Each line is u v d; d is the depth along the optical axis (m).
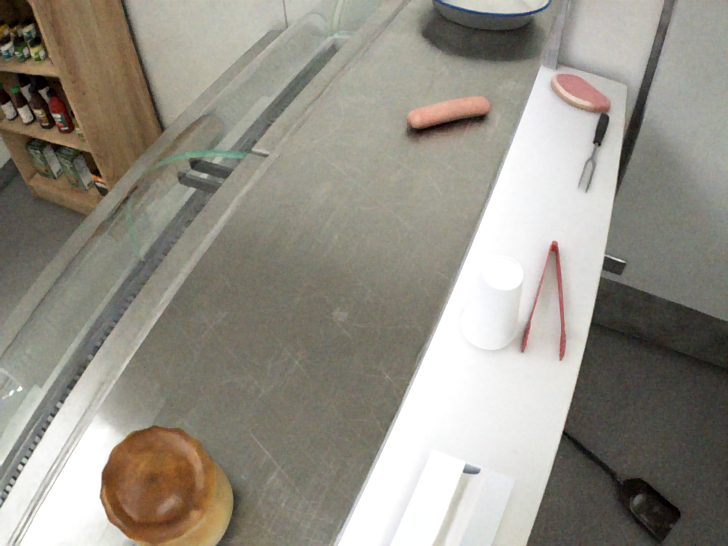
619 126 1.174
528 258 0.959
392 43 0.787
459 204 0.588
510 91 0.708
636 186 1.443
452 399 0.813
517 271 0.777
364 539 0.697
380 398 0.464
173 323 0.514
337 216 0.584
